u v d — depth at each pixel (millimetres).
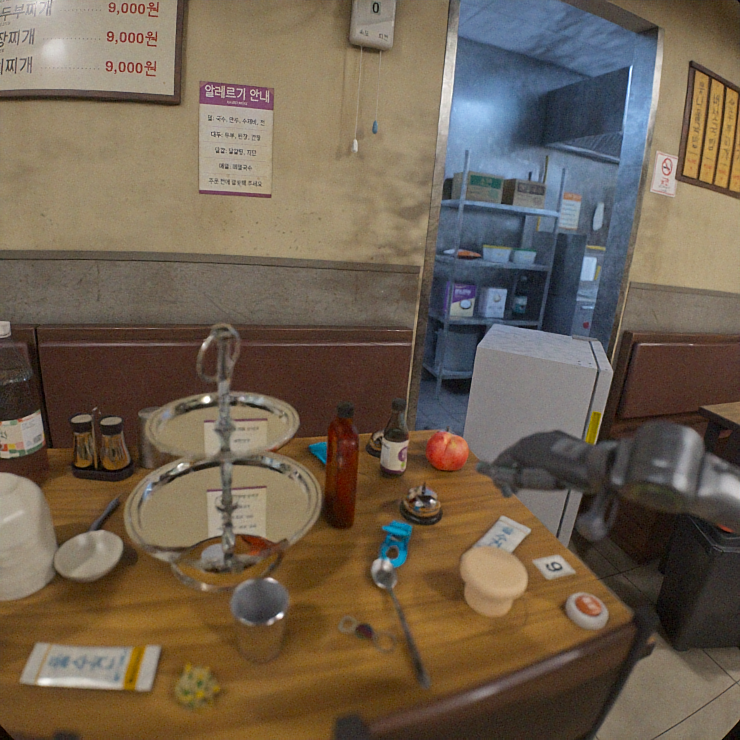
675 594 1381
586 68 3305
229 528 616
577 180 3709
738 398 2147
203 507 655
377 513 819
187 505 655
